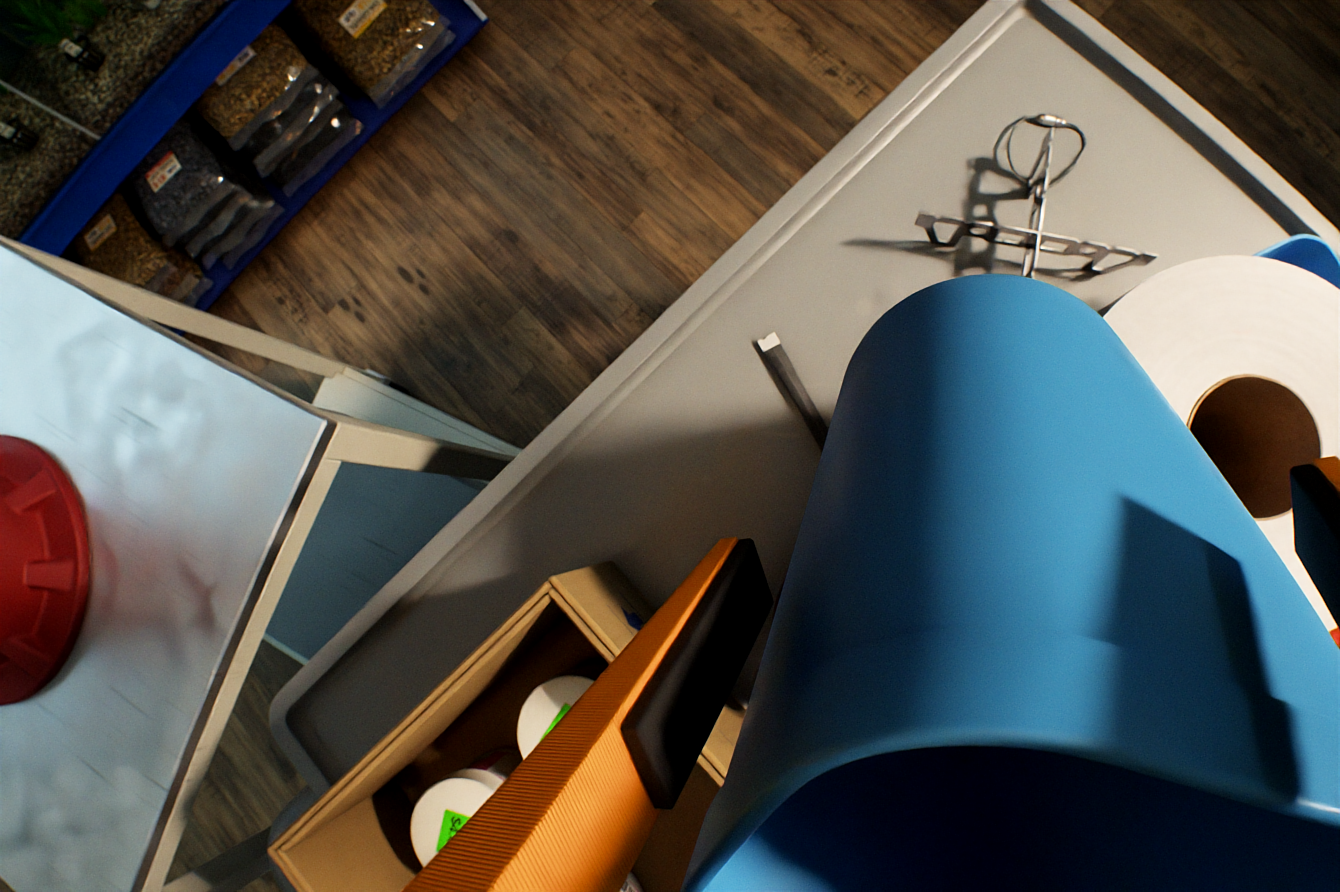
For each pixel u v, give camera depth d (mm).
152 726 482
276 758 1339
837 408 125
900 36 1308
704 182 1335
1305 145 1163
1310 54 1176
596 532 478
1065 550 61
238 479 492
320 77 1304
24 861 489
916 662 53
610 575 438
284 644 1019
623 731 60
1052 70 464
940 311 113
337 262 1440
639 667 66
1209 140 434
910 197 470
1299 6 1188
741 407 472
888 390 100
